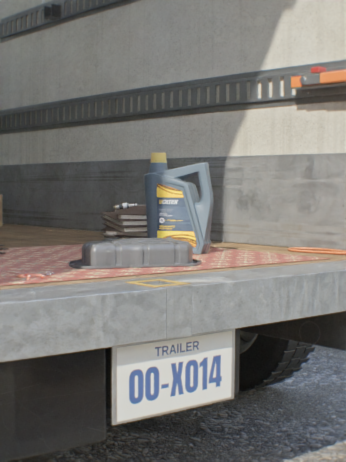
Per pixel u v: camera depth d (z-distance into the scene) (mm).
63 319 1402
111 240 2058
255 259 2136
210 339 1662
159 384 1581
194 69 2908
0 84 4081
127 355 1527
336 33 2395
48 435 1624
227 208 2793
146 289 1522
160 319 1542
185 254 1958
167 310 1552
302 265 1998
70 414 1657
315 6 2454
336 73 2301
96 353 1693
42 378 1610
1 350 1326
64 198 3614
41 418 1612
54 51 3659
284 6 2555
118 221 2500
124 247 1911
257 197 2678
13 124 3951
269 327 2222
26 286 1549
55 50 3652
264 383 2842
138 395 1548
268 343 2773
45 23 3694
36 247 2501
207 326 1621
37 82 3785
